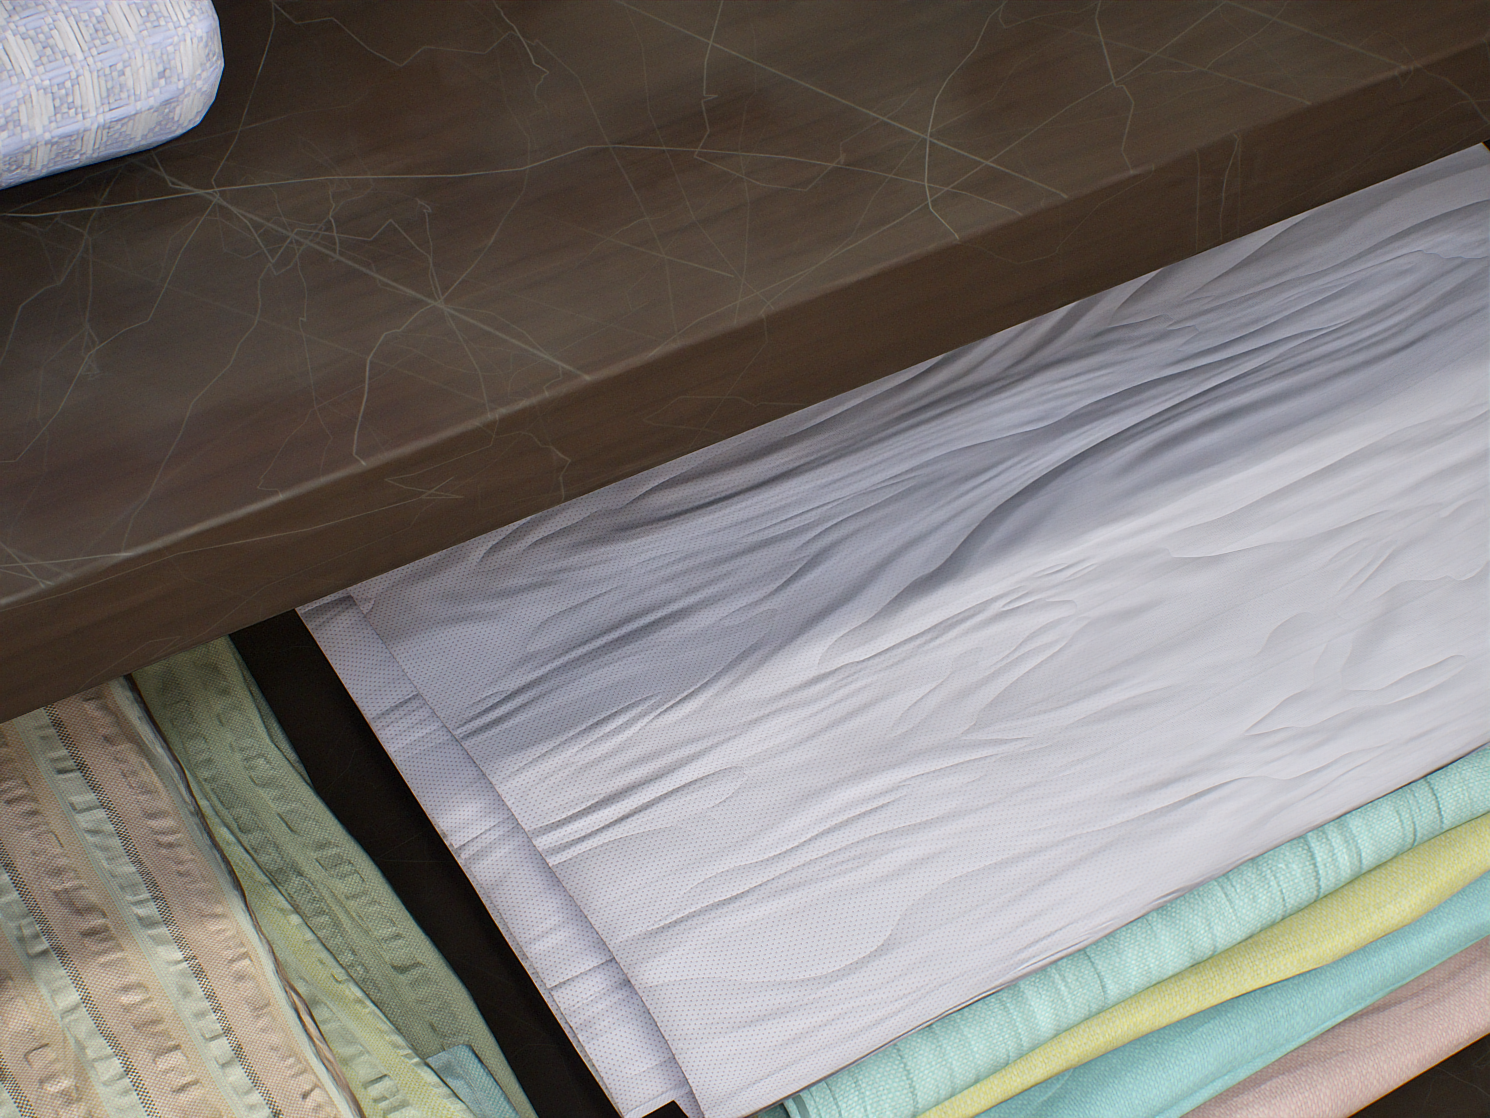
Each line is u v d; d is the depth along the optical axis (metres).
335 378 0.468
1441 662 0.805
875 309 0.486
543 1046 0.847
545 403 0.466
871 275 0.481
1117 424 0.857
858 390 0.861
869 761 0.779
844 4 0.520
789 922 0.753
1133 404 0.861
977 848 0.767
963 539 0.831
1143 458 0.848
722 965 0.747
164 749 0.855
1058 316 0.879
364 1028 0.804
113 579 0.448
